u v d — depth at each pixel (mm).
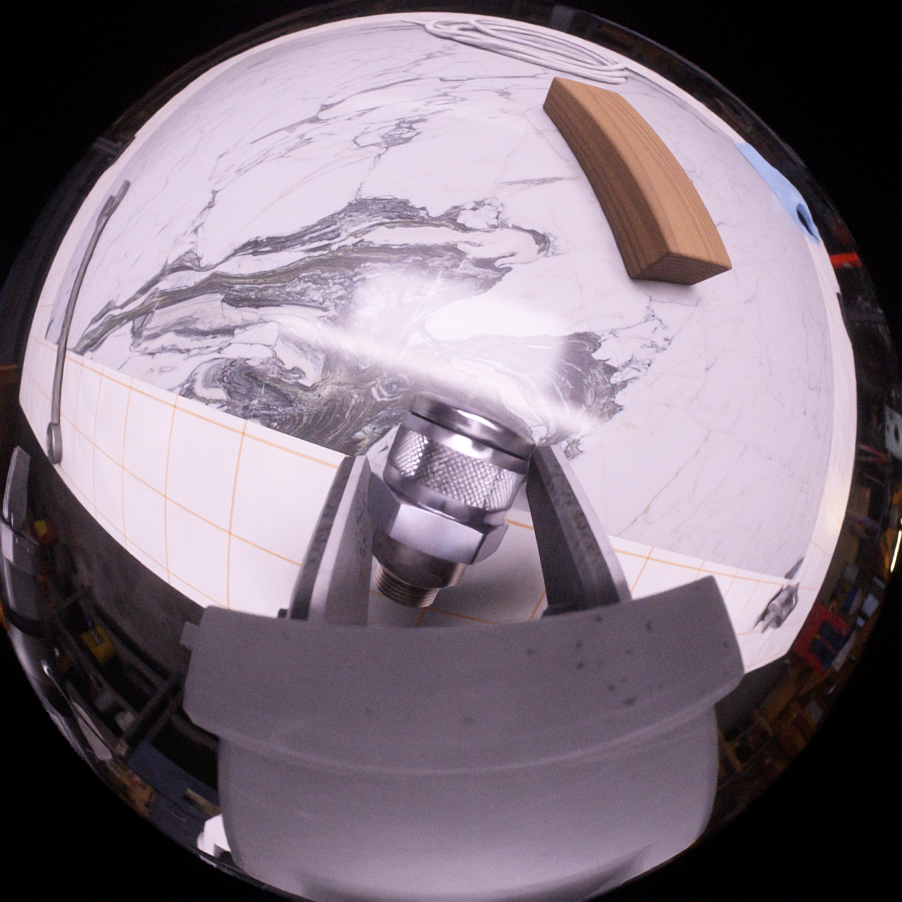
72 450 123
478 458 81
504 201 107
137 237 101
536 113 95
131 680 753
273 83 79
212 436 122
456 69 86
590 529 68
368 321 115
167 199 98
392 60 82
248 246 109
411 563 89
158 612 946
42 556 889
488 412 120
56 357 103
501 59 80
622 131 66
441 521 82
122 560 914
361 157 102
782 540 131
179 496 126
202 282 110
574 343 116
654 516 126
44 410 117
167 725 839
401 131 99
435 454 82
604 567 58
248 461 124
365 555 90
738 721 1271
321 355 117
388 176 105
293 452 123
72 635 710
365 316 115
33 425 119
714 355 115
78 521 898
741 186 89
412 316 115
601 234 108
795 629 156
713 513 126
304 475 125
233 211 105
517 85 89
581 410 119
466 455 80
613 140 68
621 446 121
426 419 87
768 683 1186
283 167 101
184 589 134
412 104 95
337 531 73
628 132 66
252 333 115
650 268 95
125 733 340
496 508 87
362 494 93
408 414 92
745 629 143
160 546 131
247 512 127
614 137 67
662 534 127
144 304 110
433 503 83
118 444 123
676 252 76
